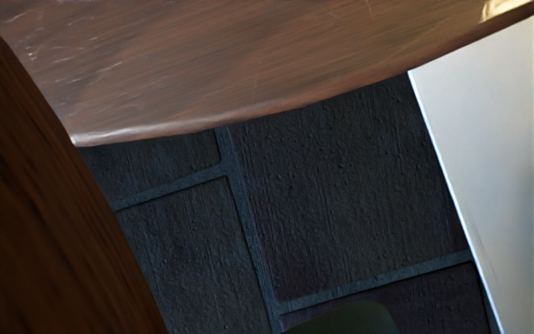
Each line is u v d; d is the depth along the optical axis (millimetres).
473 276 1199
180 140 1175
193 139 1174
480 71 527
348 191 1178
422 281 1208
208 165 1183
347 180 1174
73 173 56
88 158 1193
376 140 1154
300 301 1234
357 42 356
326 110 1147
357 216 1188
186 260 1228
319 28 356
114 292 53
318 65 360
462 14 350
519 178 544
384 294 1218
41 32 365
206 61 364
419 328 1229
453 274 1201
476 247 560
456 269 1198
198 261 1227
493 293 569
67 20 363
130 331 53
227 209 1200
